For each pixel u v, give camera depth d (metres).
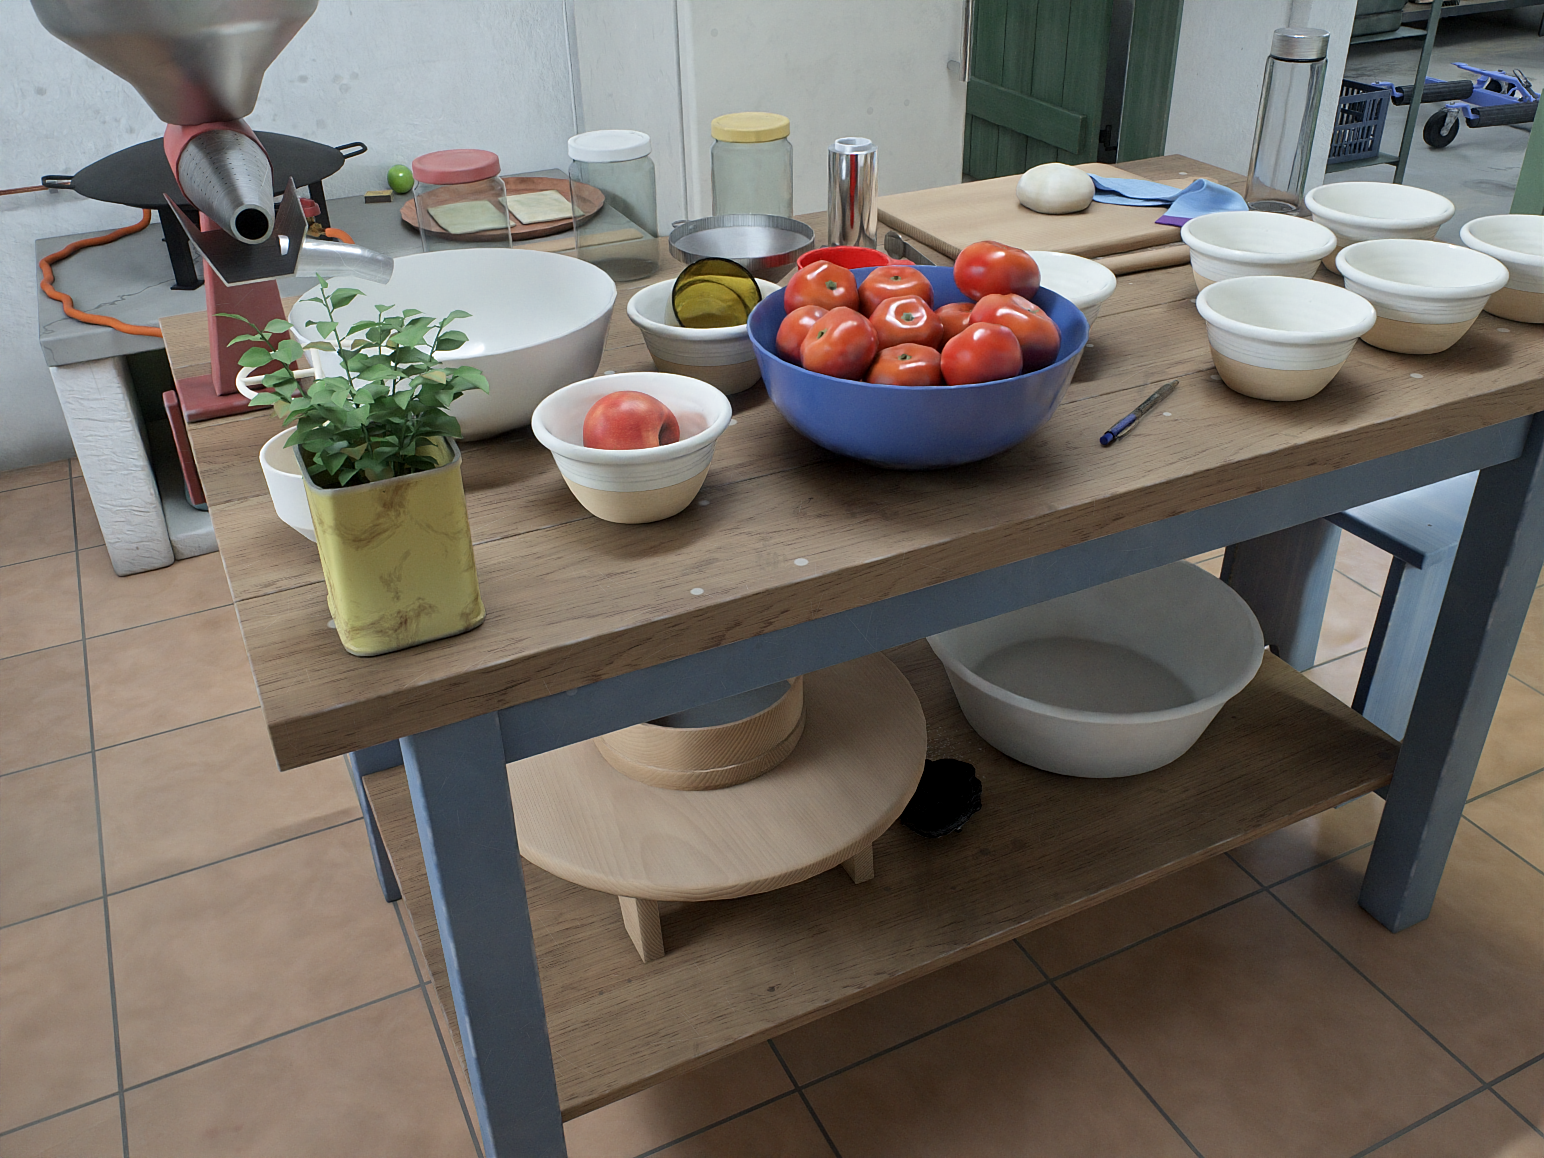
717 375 1.131
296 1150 1.396
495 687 0.827
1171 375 1.177
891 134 2.557
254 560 0.930
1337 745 1.604
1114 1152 1.377
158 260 2.466
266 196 0.949
